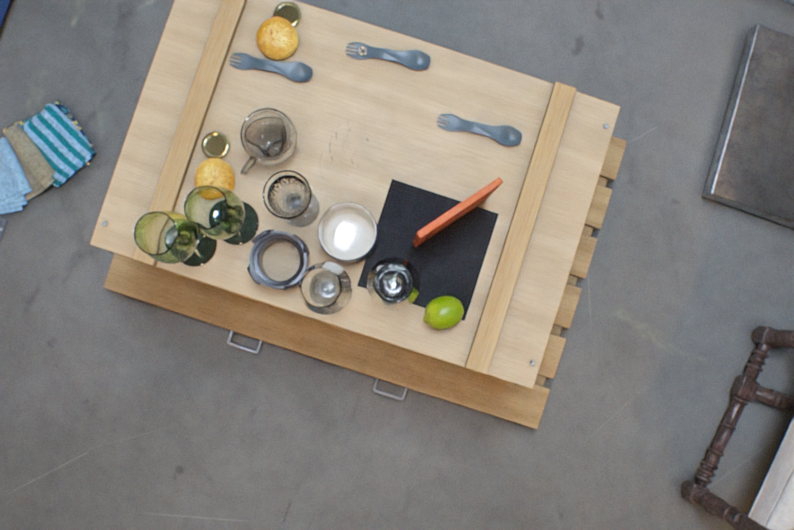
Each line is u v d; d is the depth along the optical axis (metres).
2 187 1.994
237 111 1.328
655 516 2.048
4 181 1.991
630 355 2.061
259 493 2.030
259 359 2.042
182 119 1.307
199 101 1.309
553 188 1.333
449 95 1.335
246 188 1.323
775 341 1.928
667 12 2.095
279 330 1.924
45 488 2.019
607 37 2.090
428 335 1.321
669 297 2.068
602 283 2.066
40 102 2.054
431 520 2.036
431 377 1.928
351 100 1.332
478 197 1.124
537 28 2.087
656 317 2.066
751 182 2.003
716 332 2.068
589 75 2.085
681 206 2.078
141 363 2.036
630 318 2.065
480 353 1.303
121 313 2.039
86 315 2.037
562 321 1.938
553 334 1.959
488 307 1.306
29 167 1.965
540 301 1.326
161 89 1.326
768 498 1.616
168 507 2.024
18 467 2.020
